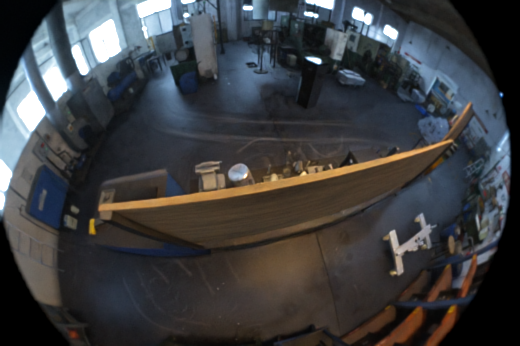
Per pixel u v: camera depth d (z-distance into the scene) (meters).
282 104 2.832
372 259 1.230
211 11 5.444
